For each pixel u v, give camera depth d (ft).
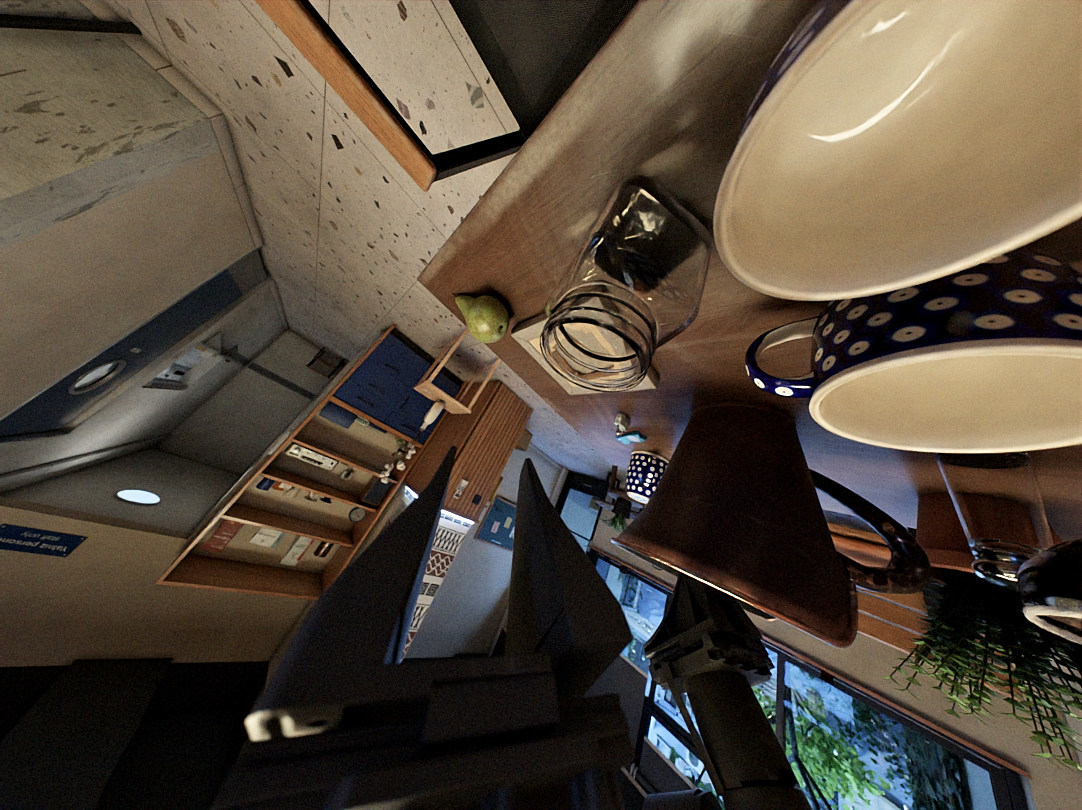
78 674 4.889
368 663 0.172
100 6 3.220
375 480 7.795
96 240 3.857
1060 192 0.218
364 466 7.838
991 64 0.291
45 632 4.864
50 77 3.013
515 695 0.184
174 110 3.612
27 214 3.069
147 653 5.622
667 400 1.195
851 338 0.433
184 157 3.957
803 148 0.415
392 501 8.012
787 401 0.898
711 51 0.392
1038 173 0.235
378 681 0.166
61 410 6.126
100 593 5.249
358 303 7.852
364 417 7.391
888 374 0.543
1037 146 0.243
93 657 5.193
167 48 3.404
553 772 0.166
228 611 6.421
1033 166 0.241
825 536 0.710
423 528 0.268
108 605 5.309
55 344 4.582
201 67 3.425
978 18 0.287
